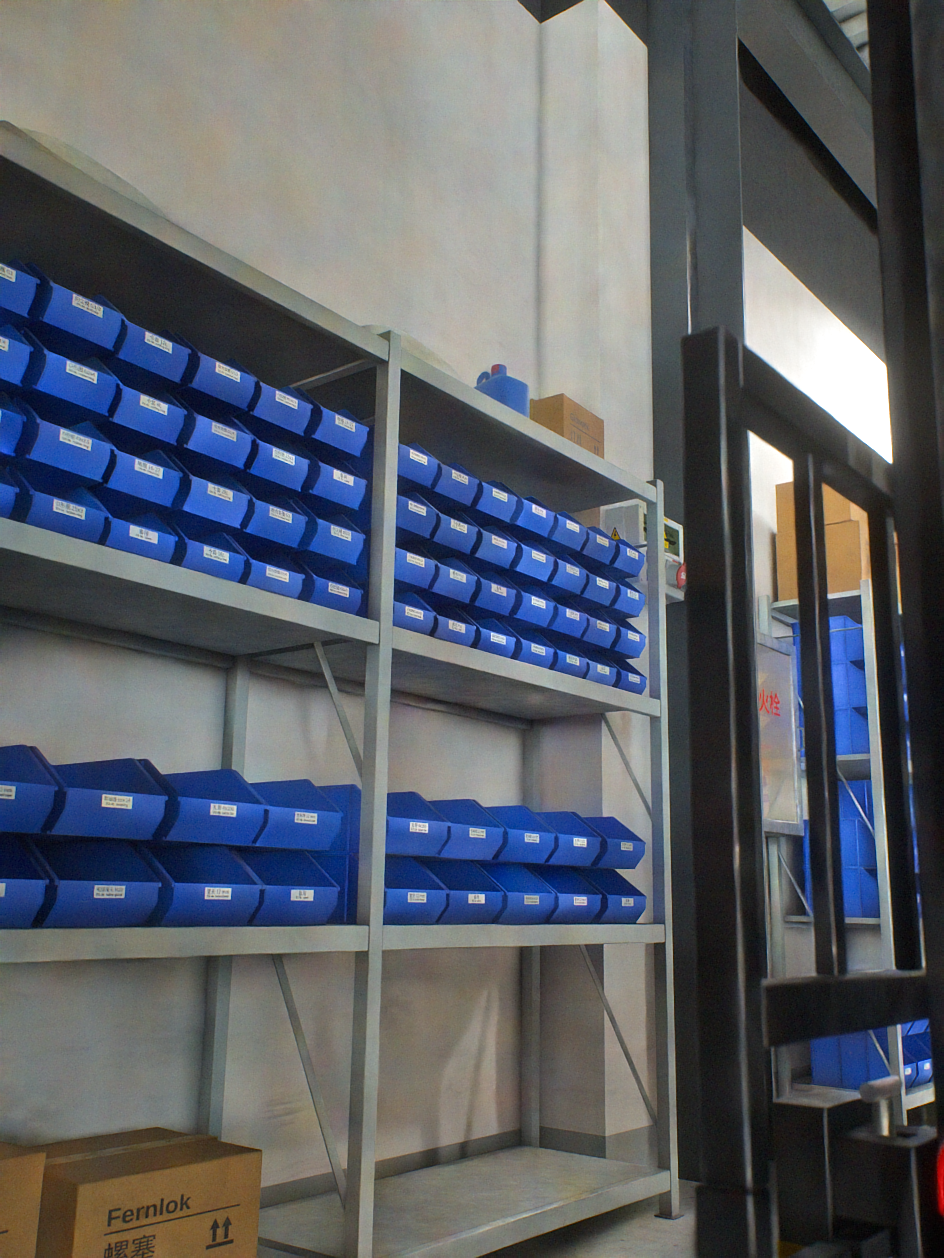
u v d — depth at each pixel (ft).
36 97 8.830
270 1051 9.431
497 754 12.219
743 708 2.675
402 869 9.099
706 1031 2.539
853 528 17.257
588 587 11.003
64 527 6.690
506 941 9.241
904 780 3.532
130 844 7.140
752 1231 2.410
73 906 6.472
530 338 13.678
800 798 16.203
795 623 17.386
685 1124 12.192
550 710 11.881
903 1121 15.078
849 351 22.158
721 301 15.492
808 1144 3.079
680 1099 12.272
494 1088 11.527
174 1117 8.670
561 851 10.172
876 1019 3.048
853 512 17.282
